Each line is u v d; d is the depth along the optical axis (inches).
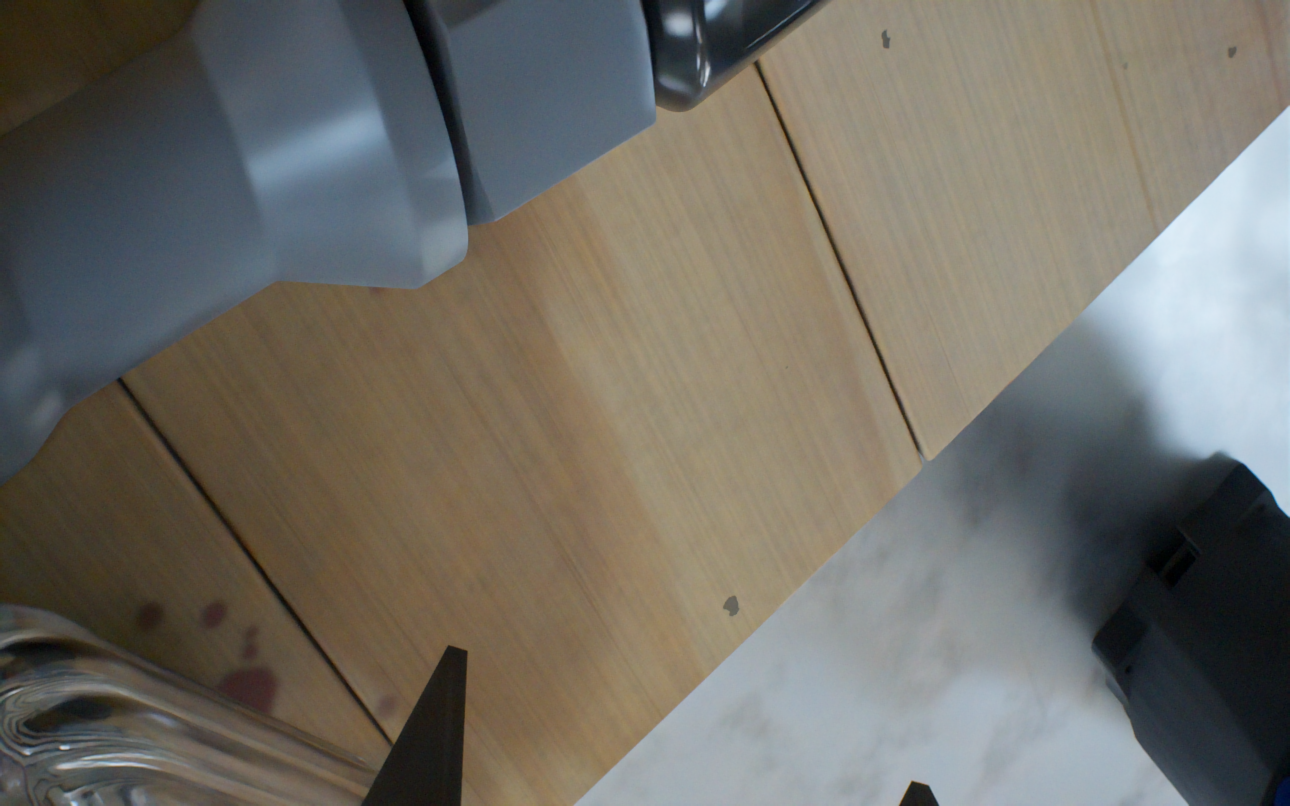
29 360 8.10
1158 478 18.83
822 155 11.56
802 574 12.97
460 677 5.75
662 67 8.98
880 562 17.45
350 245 8.52
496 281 10.86
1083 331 17.44
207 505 10.61
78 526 10.26
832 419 12.50
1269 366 18.93
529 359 11.19
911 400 12.76
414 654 11.71
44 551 10.22
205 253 8.34
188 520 10.57
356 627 11.42
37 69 9.11
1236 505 19.14
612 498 11.92
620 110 8.81
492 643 11.96
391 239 8.50
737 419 12.12
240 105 8.26
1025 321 12.96
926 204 12.11
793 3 9.12
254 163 8.29
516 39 8.39
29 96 9.15
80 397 8.46
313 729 11.59
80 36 9.15
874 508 13.03
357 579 11.27
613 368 11.50
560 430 11.51
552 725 12.49
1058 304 13.04
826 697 17.88
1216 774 18.35
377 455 10.98
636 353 11.54
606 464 11.78
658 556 12.30
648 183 11.06
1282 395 19.23
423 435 11.07
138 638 10.73
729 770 17.68
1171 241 17.50
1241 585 18.63
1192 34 12.58
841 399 12.47
